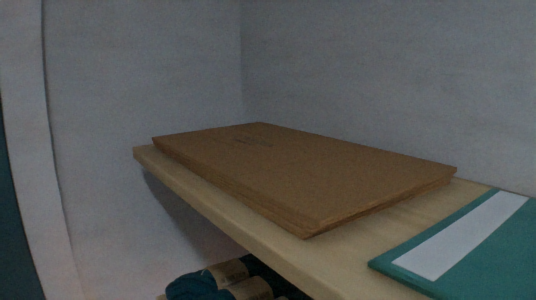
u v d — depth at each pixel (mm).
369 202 342
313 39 664
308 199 352
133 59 729
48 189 651
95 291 758
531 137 384
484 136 435
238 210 381
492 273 228
